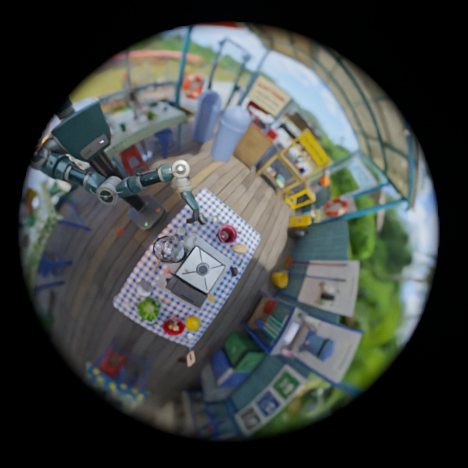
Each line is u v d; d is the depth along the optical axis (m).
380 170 0.698
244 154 1.842
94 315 0.531
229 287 0.747
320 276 1.240
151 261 0.567
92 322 0.468
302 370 0.469
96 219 0.828
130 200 0.721
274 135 1.275
